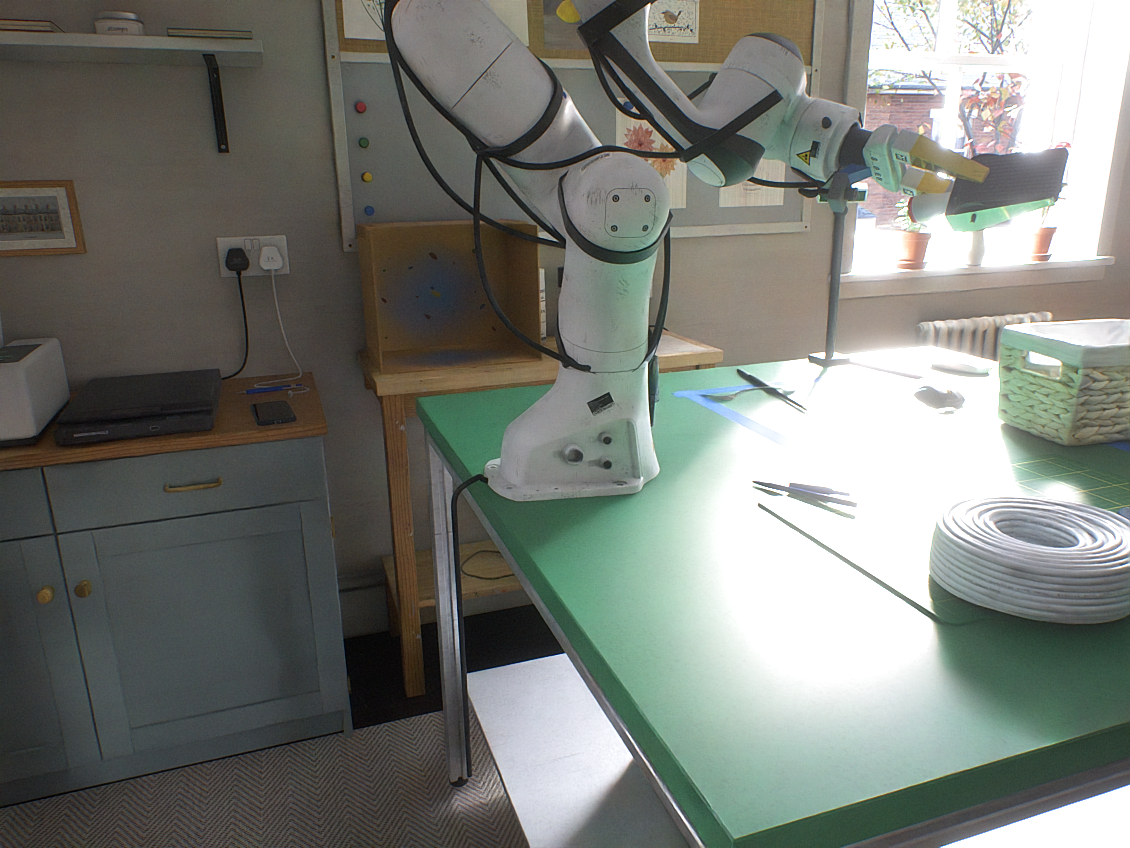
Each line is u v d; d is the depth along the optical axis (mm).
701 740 553
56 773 1634
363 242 1812
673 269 2257
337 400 2047
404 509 1811
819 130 1003
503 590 2000
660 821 1240
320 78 1848
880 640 668
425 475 2174
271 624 1657
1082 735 552
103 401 1565
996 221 917
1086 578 658
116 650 1569
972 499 799
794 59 962
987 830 559
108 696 1578
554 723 1468
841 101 2293
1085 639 665
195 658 1624
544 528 895
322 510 1621
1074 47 2662
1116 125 2615
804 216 2324
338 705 1743
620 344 975
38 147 1708
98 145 1742
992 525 742
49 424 1549
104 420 1493
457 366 1822
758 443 1167
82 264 1789
